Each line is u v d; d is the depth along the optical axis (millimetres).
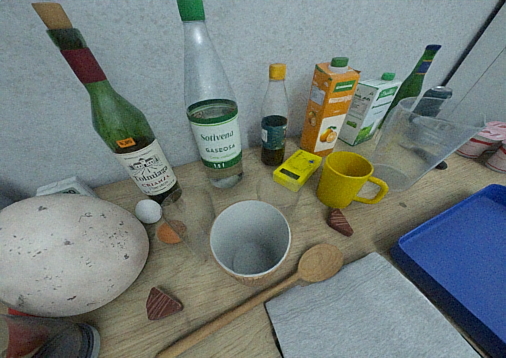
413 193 366
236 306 236
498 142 400
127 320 231
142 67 315
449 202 345
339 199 322
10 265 148
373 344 187
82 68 202
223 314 224
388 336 189
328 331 196
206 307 237
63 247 166
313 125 414
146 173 300
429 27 492
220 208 361
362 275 238
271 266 269
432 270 255
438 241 286
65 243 167
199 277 265
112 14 261
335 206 340
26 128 310
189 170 459
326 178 316
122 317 233
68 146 353
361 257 276
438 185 379
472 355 171
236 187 404
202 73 356
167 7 278
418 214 328
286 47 384
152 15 277
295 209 350
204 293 249
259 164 464
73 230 174
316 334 194
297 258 279
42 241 157
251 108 450
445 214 301
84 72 205
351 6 379
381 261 245
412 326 193
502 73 547
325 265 265
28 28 241
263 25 341
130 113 247
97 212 200
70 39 185
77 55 194
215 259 178
